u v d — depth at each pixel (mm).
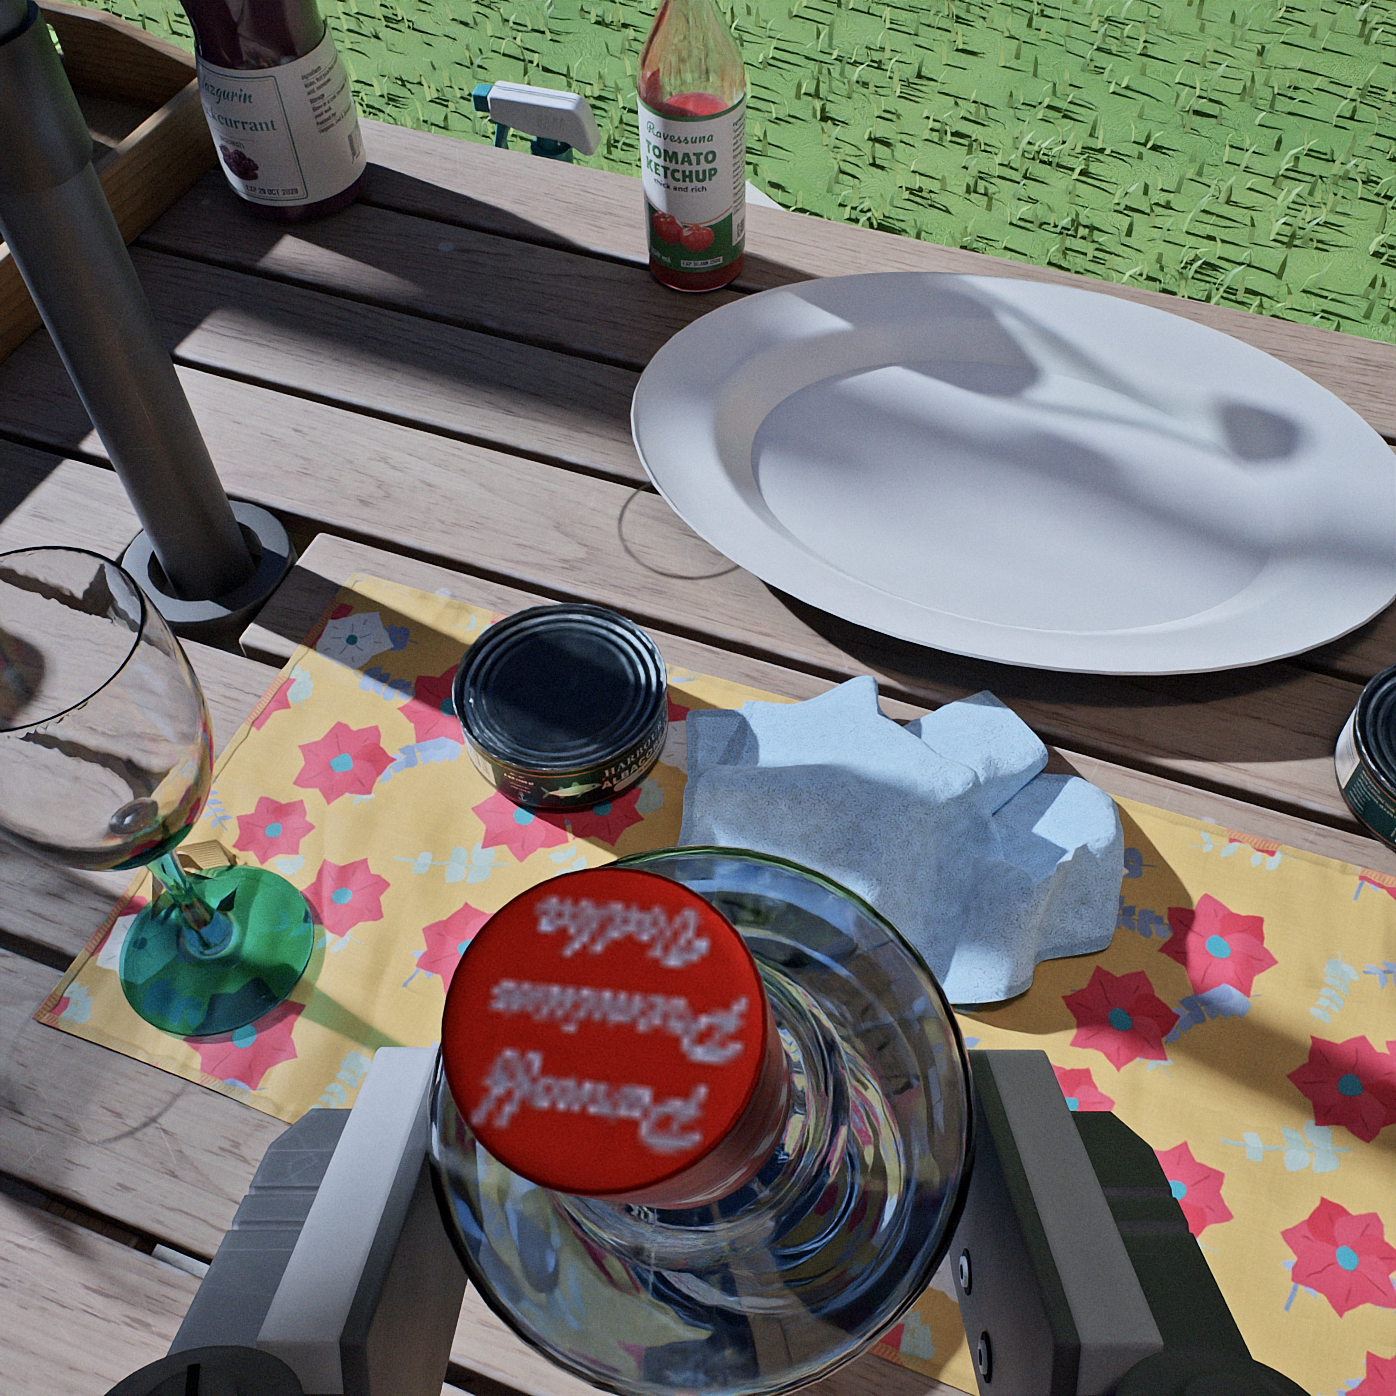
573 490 701
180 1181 505
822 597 624
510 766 568
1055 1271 96
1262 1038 531
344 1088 524
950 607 648
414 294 790
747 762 596
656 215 754
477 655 600
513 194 843
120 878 576
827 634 647
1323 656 637
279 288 795
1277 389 701
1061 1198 103
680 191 734
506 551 678
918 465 701
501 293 789
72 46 866
